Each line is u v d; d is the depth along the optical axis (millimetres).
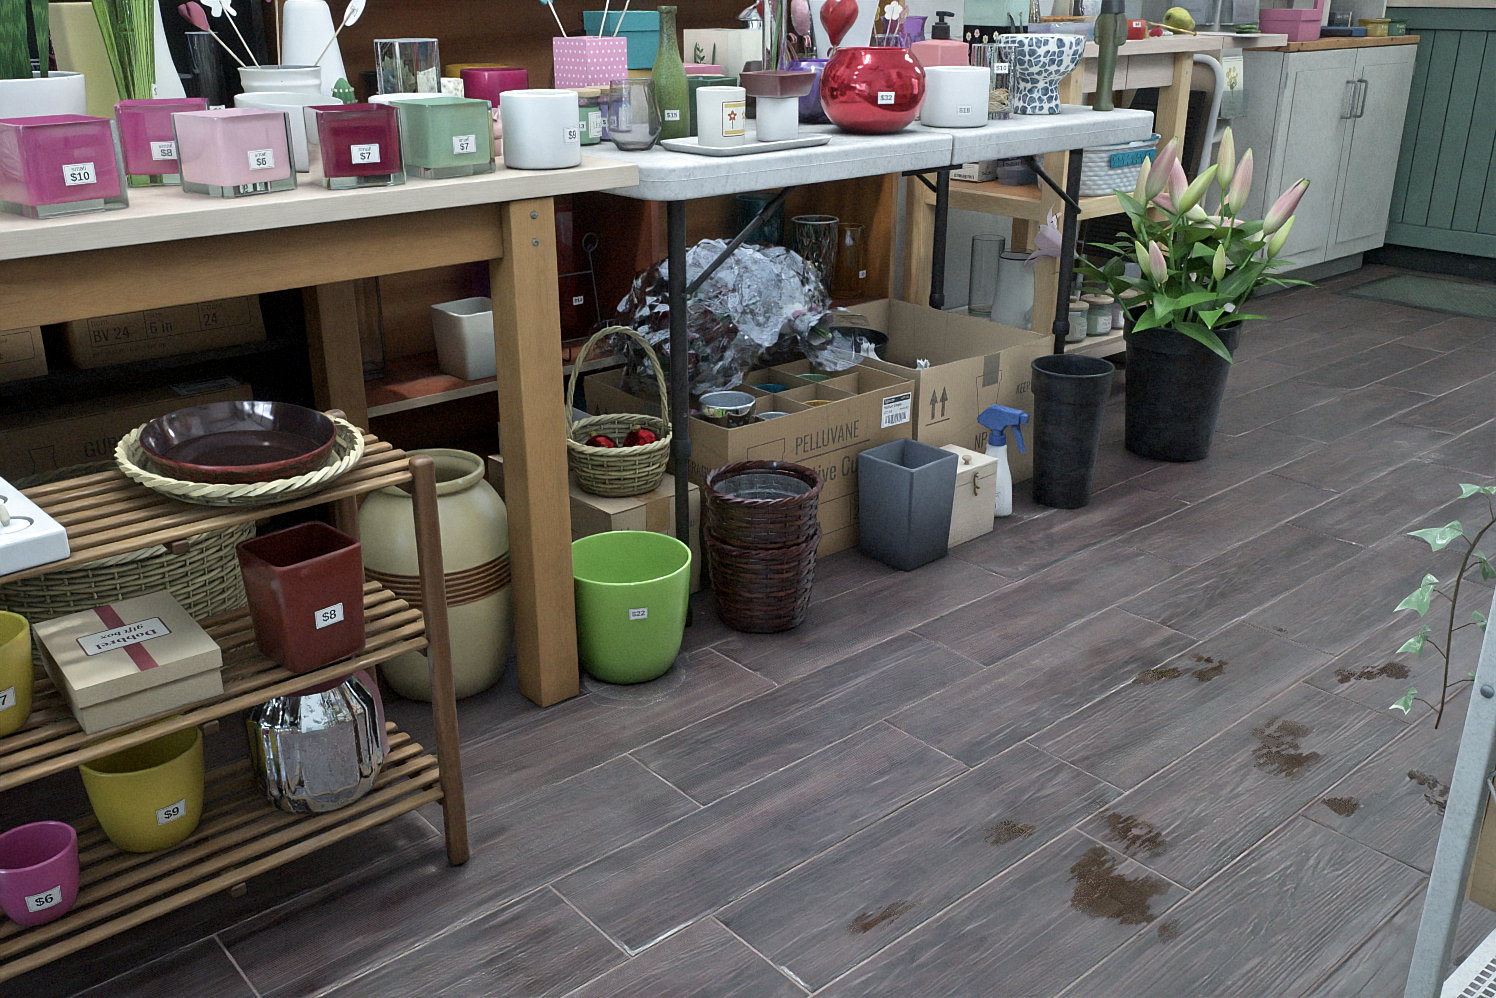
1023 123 2332
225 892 1519
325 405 2247
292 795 1457
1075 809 1669
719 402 2285
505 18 2648
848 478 2387
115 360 2131
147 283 1408
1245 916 1478
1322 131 4232
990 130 2229
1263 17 4065
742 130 1931
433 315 2543
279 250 1491
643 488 2161
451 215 1618
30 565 1158
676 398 1999
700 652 2061
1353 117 4337
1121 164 3035
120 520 1266
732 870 1556
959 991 1369
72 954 1423
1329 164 4321
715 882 1535
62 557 1176
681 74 1998
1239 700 1922
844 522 2413
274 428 1469
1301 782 1725
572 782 1727
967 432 2596
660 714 1887
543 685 1889
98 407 2151
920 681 1975
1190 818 1651
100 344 2110
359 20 2457
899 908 1492
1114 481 2763
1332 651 2061
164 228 1378
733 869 1557
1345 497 2676
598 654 1935
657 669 1965
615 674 1949
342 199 1495
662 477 2197
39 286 1340
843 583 2296
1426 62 4562
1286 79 4004
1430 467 2840
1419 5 4521
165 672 1299
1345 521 2557
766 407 2400
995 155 2251
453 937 1448
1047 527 2531
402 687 1908
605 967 1403
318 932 1455
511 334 1715
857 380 2540
